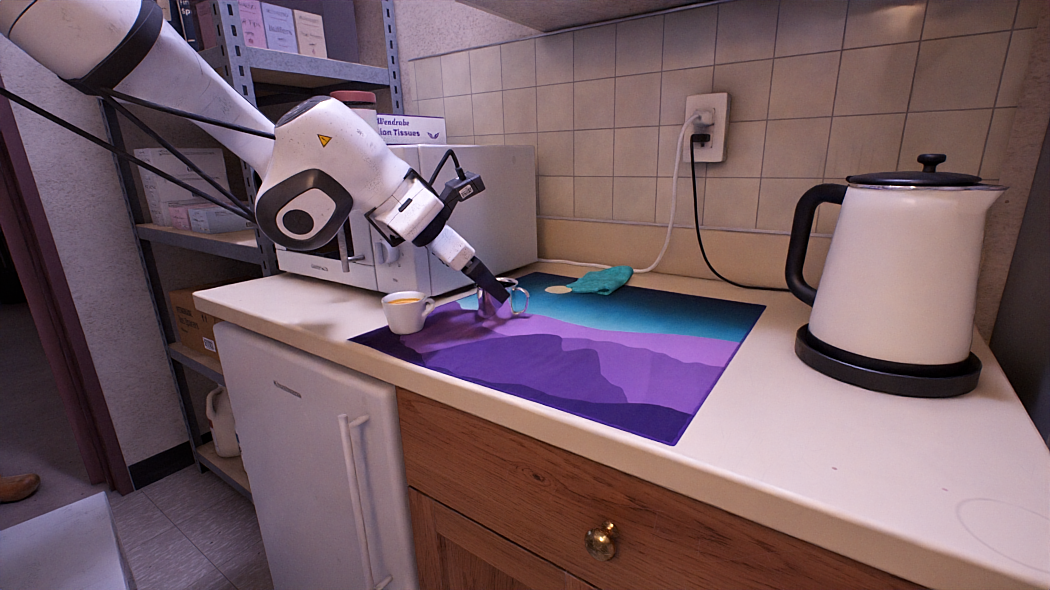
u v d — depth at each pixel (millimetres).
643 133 960
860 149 766
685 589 453
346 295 887
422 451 649
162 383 1751
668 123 927
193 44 1183
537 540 558
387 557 759
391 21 1259
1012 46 644
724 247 914
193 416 1784
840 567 364
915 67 704
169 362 1686
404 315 664
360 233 841
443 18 1183
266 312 797
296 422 827
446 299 849
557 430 466
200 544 1472
